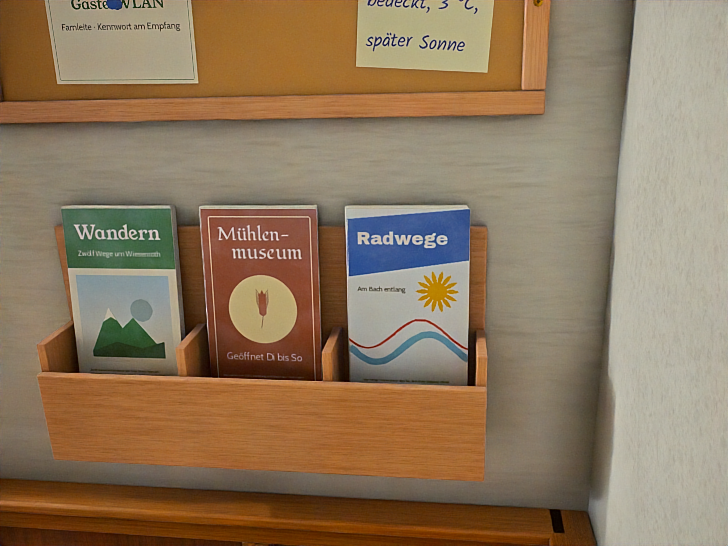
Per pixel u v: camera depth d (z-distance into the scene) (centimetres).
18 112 56.3
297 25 51.8
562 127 52.7
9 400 67.6
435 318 55.8
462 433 54.4
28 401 67.3
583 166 53.4
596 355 58.3
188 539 69.6
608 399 55.4
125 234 57.9
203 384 56.0
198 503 65.7
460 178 54.9
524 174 54.2
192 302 60.6
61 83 55.3
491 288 57.5
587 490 62.6
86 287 59.4
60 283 62.6
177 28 52.8
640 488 45.6
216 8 52.1
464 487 64.1
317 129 55.1
